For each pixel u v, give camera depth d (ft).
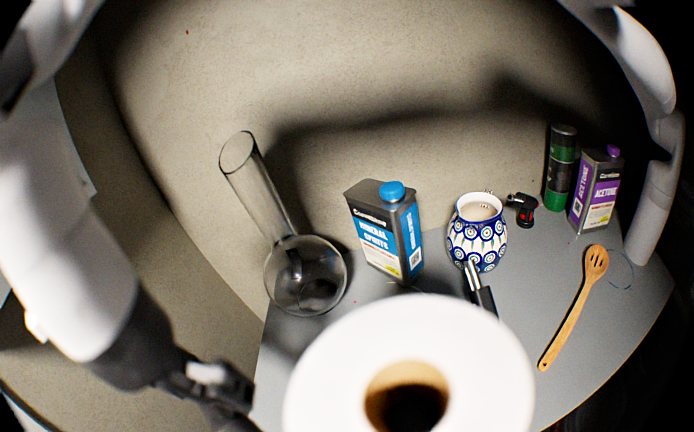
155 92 1.029
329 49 0.991
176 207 1.519
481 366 0.265
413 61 1.013
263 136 1.261
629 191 1.336
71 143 0.530
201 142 1.256
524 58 0.887
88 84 0.723
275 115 1.193
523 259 1.102
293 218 1.587
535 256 1.071
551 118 1.088
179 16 0.771
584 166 0.824
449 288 1.188
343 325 0.426
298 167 1.378
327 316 1.325
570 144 0.905
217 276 1.891
